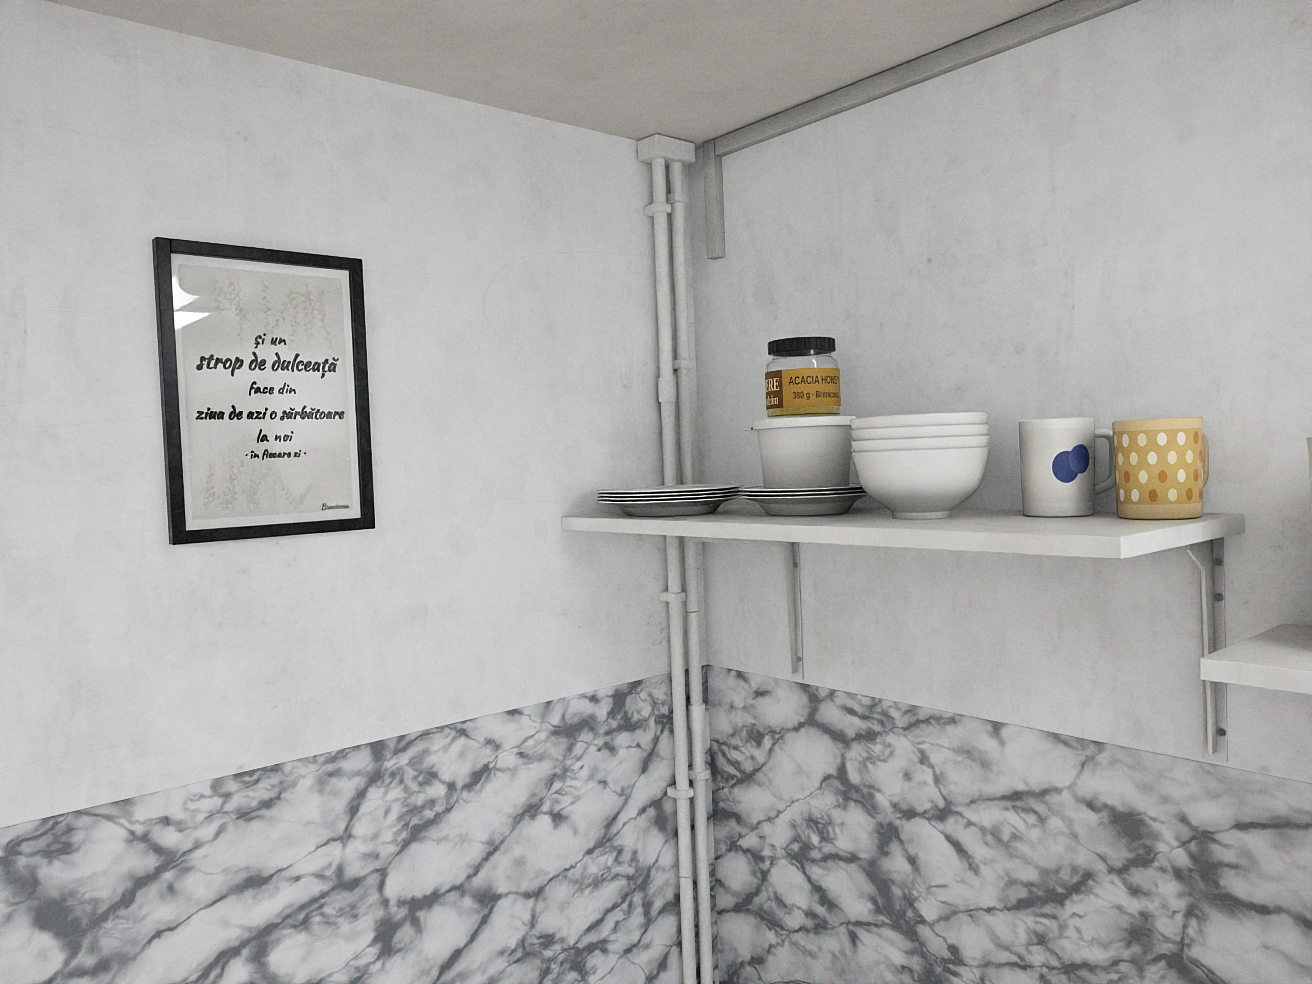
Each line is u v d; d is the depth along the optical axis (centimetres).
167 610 102.5
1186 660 98.9
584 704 137.8
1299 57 88.7
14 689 93.7
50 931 95.5
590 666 138.7
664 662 147.8
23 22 94.1
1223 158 93.9
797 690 139.2
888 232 123.6
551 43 109.5
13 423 93.6
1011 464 112.4
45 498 95.3
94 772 98.1
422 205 121.6
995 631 115.1
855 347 128.4
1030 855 112.9
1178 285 97.6
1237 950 96.5
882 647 127.7
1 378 93.0
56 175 95.9
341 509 114.1
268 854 109.2
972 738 117.9
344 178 115.0
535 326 132.6
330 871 113.8
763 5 102.3
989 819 116.8
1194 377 96.9
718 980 155.1
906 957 127.1
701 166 148.7
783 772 142.1
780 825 143.1
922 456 99.1
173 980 102.8
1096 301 104.0
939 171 117.5
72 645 96.8
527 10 101.3
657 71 118.6
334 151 114.2
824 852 136.9
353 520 114.1
